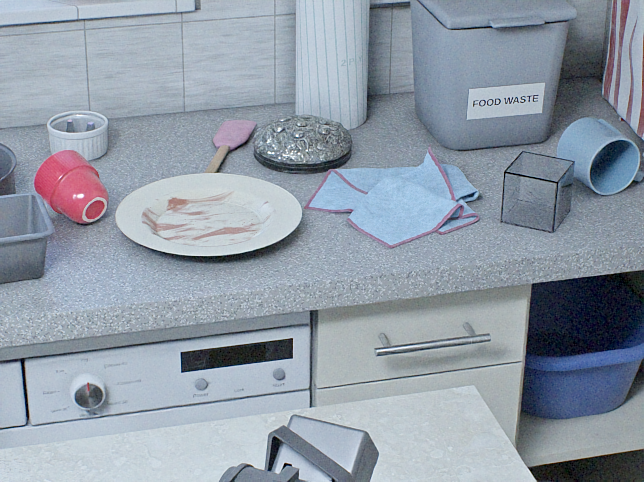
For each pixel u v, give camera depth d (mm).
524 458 2226
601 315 2475
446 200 2036
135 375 1931
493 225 2037
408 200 2059
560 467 2800
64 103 2324
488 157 2239
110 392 1932
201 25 2325
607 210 2083
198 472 1711
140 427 1973
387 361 2018
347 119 2315
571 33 2498
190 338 1936
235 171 2184
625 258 1996
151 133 2305
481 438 1778
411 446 1762
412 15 2302
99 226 2021
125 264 1925
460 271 1937
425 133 2318
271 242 1933
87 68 2308
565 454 2243
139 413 1964
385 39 2416
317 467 1066
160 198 2058
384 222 2035
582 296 2513
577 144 2117
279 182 2152
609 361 2236
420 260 1945
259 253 1957
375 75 2440
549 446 2252
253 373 1976
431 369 2043
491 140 2259
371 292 1916
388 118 2369
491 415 1822
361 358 2005
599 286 2483
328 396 2019
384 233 2008
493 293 2013
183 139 2286
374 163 2215
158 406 1961
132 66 2326
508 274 1959
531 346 2502
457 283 1944
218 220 2027
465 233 2015
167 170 2184
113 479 1697
